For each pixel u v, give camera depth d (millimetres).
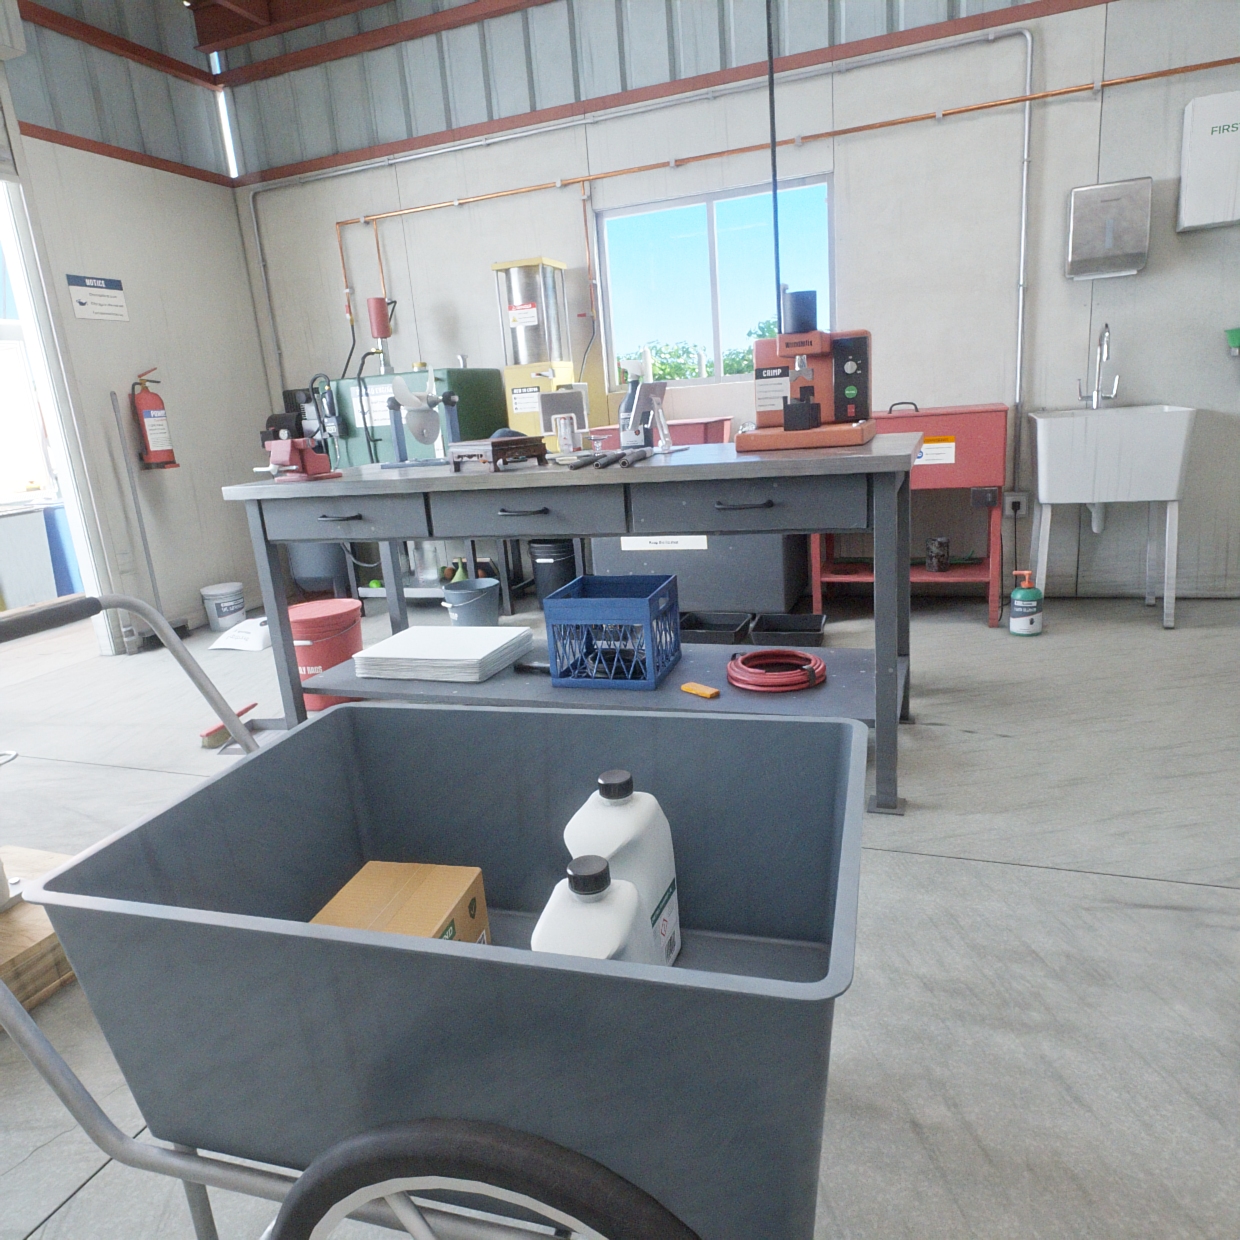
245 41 4721
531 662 2808
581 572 4335
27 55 3988
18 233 3893
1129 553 3889
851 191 3907
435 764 1328
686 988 671
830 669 2594
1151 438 3268
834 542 4341
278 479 2619
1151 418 3247
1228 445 3653
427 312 4804
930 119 3728
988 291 3818
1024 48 3548
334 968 778
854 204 3916
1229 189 3312
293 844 1232
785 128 3935
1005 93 3610
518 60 4346
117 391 4363
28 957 1671
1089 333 3726
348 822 1352
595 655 2766
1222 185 3316
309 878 1257
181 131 4791
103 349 4288
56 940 1723
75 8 4226
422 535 2459
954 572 3764
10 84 3919
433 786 1335
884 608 2052
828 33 3841
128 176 4402
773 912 1206
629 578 2810
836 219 3958
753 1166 718
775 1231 737
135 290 4450
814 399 2334
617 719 1226
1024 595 3461
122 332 4384
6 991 961
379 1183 729
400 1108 821
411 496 2438
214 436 4937
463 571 4714
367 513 2506
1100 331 3623
